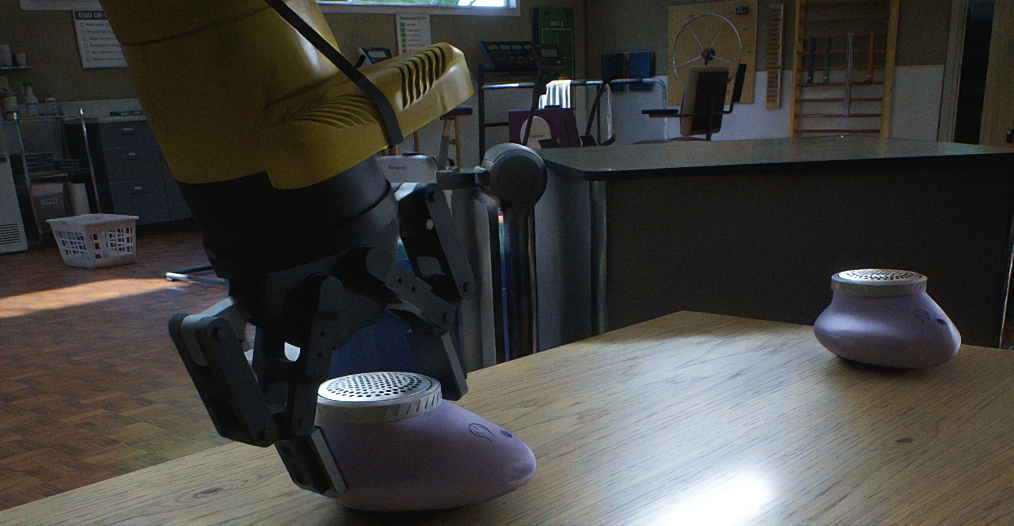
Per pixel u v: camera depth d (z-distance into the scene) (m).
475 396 0.682
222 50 0.350
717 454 0.557
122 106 7.960
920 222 1.049
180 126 0.368
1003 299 1.090
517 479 0.479
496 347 1.071
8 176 7.172
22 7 7.290
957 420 0.594
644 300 1.043
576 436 0.596
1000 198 1.049
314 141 0.332
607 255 1.016
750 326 0.840
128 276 6.086
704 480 0.522
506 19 10.556
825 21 9.558
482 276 1.115
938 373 0.688
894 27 9.205
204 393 0.419
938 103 9.262
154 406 3.429
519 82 10.897
